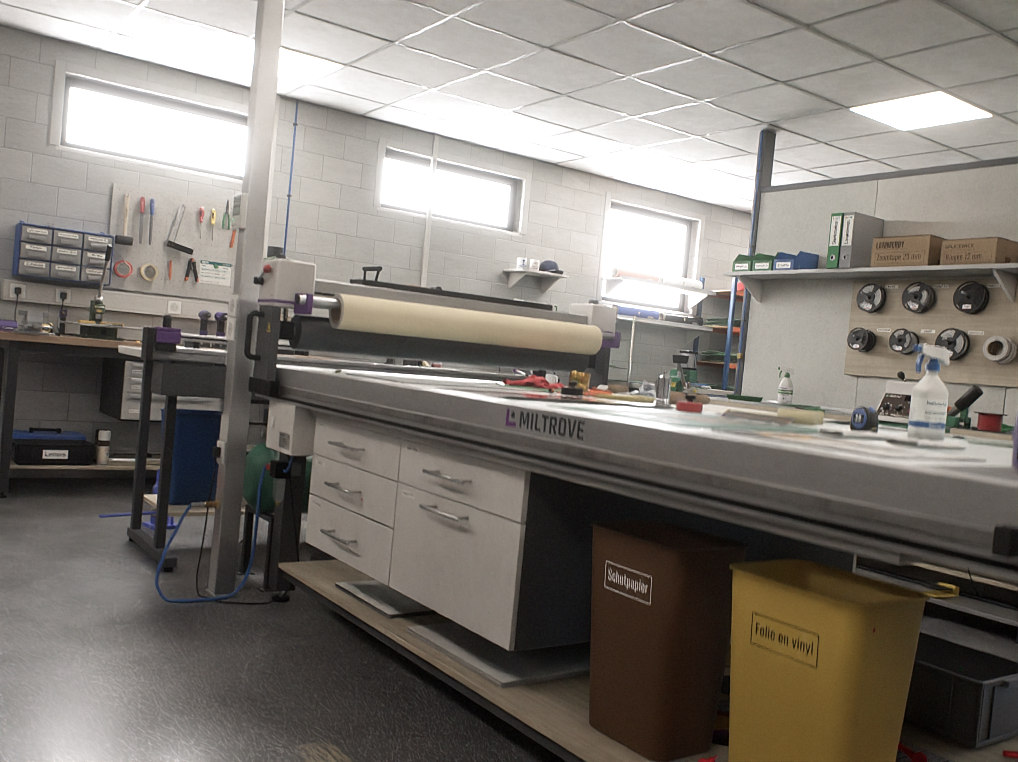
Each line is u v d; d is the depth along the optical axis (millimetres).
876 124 5829
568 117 6340
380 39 5079
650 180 8166
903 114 5545
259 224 3520
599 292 8258
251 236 3506
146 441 4287
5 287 5538
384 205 7096
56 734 2246
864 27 4298
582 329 3951
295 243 6612
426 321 3494
